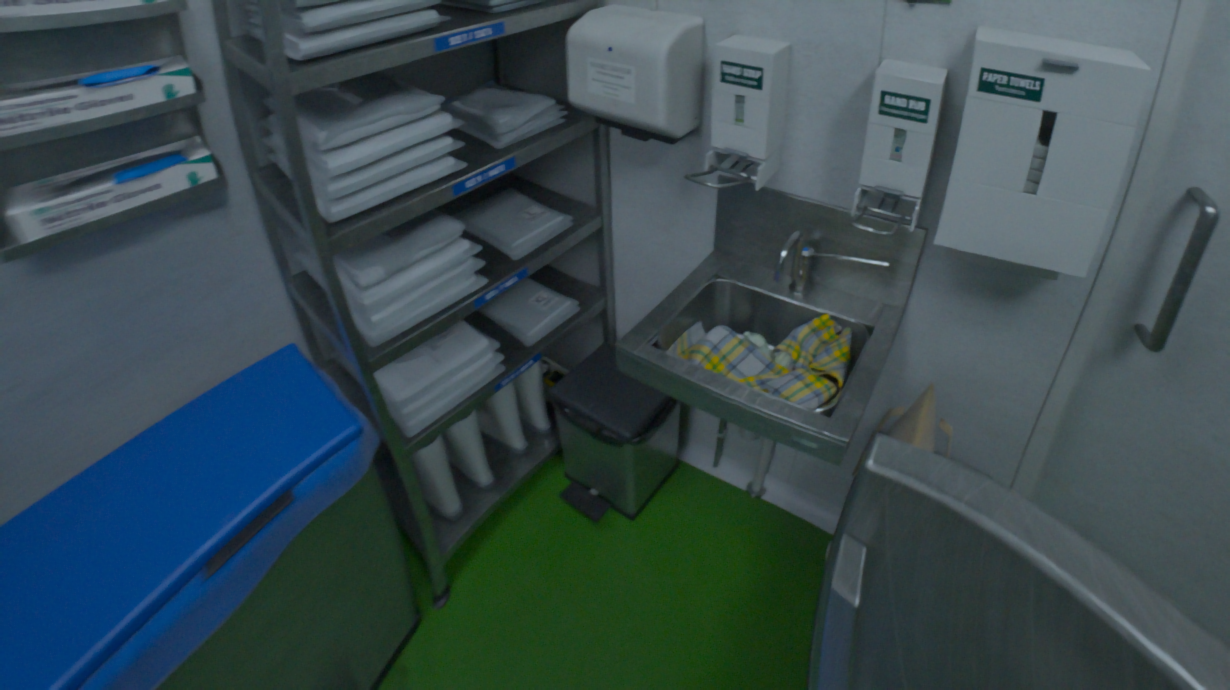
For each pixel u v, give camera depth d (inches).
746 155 40.64
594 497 49.28
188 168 30.93
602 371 52.15
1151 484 32.69
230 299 37.91
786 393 33.80
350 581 33.45
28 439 30.49
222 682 28.30
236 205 38.24
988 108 29.44
